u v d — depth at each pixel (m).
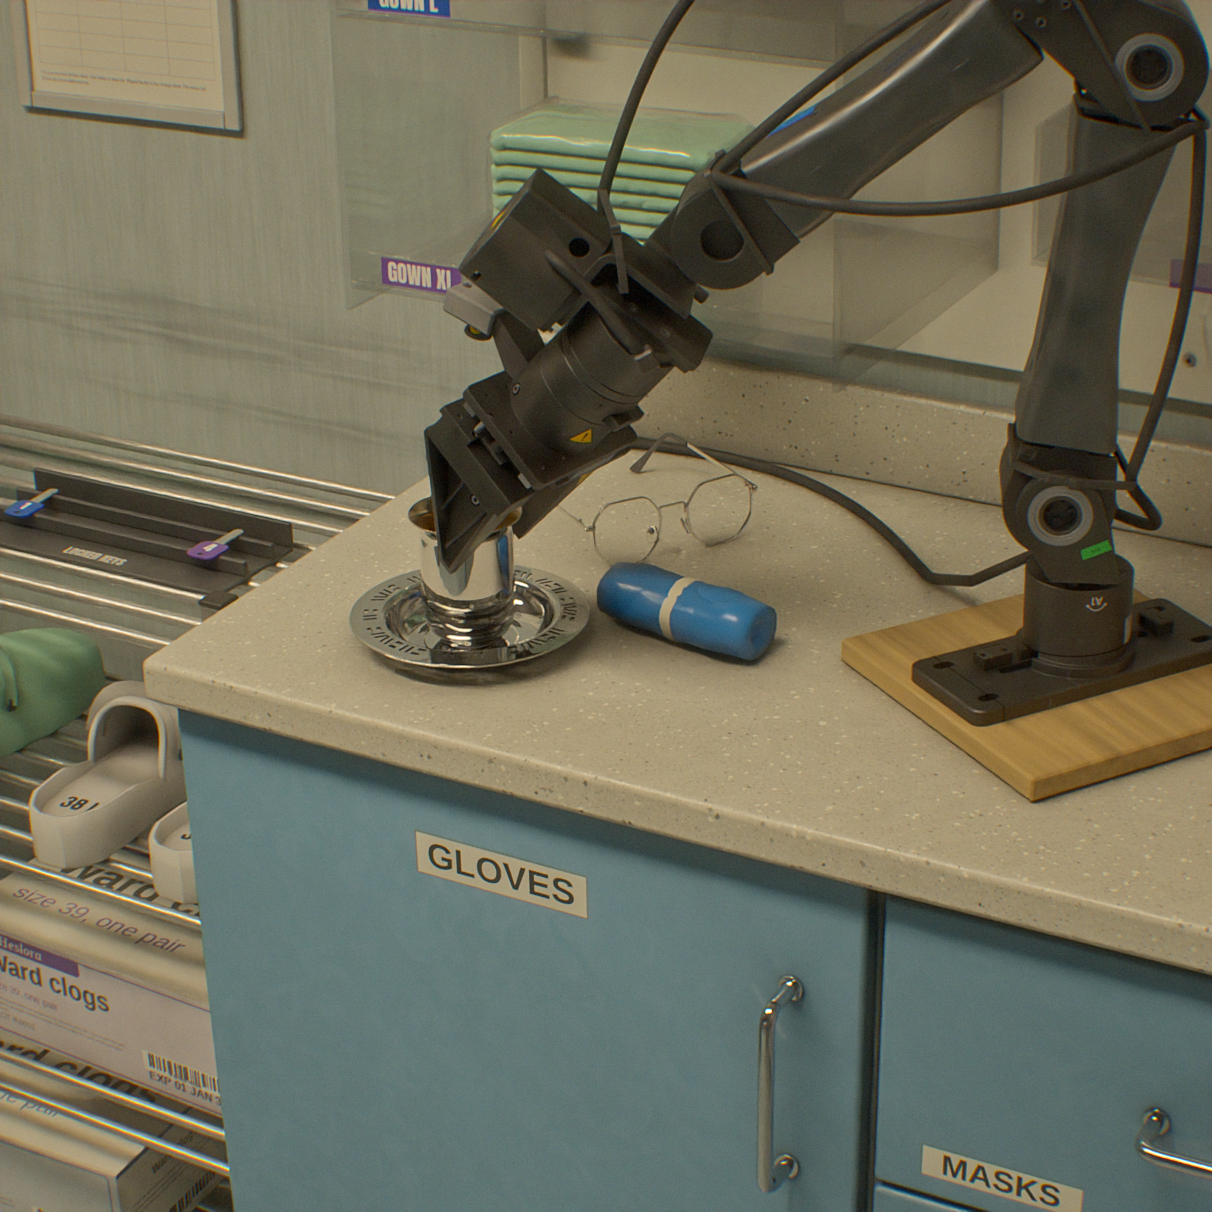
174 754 2.104
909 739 1.547
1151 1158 1.404
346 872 1.670
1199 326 1.721
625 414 1.546
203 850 1.727
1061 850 1.430
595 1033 1.619
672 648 1.661
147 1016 2.128
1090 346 1.471
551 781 1.535
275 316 2.119
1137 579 1.736
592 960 1.596
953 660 1.578
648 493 1.882
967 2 1.402
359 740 1.597
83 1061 2.198
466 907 1.630
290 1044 1.761
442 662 1.610
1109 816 1.461
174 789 2.113
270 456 2.180
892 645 1.621
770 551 1.789
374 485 2.137
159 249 2.152
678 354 1.503
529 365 1.556
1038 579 1.548
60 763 2.196
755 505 1.859
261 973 1.747
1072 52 1.388
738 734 1.558
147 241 2.155
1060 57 1.390
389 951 1.679
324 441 2.145
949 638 1.627
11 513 2.037
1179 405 1.764
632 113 1.505
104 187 2.155
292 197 2.064
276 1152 1.813
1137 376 1.758
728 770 1.520
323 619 1.710
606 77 1.869
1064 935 1.401
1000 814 1.467
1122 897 1.385
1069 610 1.539
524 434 1.551
